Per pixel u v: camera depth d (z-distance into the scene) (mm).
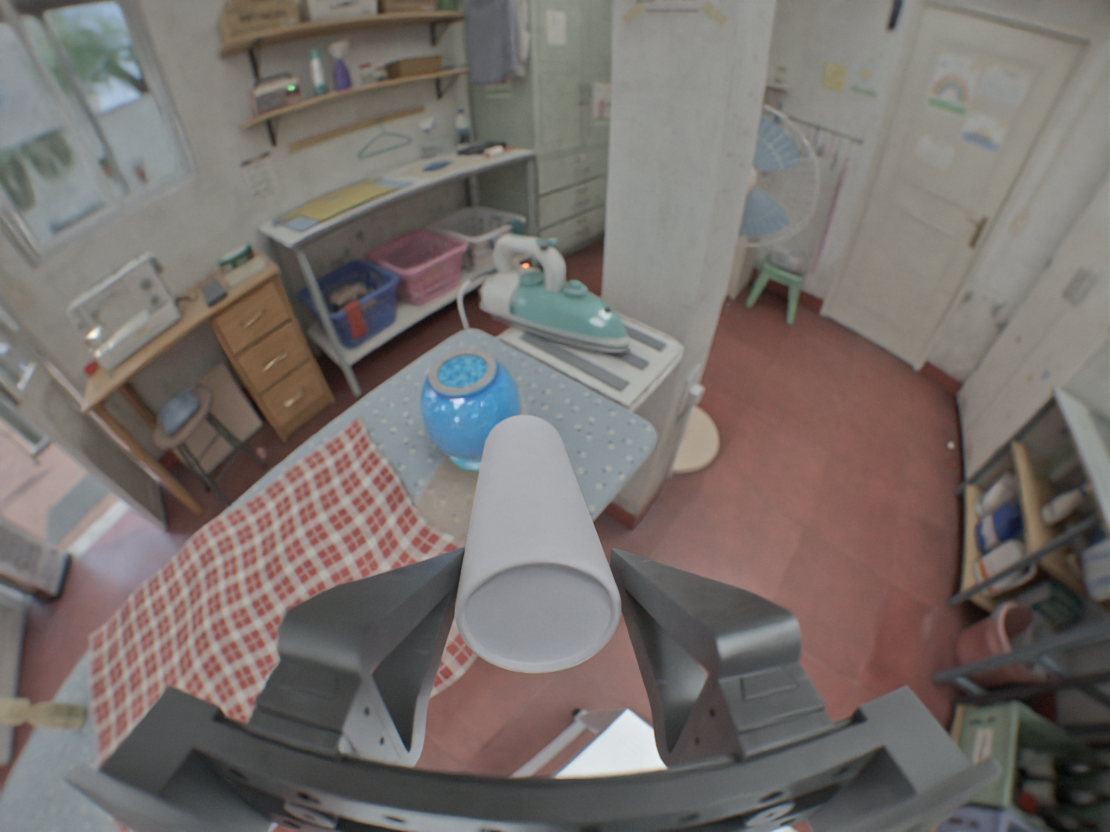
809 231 1982
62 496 1320
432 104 1717
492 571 103
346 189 1526
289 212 1427
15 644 707
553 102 1747
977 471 1173
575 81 1750
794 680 57
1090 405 685
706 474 1483
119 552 1152
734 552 1264
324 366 1970
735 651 61
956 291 1475
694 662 95
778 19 1220
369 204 1323
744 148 520
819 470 1465
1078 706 471
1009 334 1215
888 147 1326
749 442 1578
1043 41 527
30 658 717
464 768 828
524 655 116
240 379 1699
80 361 924
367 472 478
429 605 97
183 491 1233
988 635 718
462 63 1660
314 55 1027
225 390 1445
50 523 1184
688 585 92
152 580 346
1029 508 764
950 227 1318
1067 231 833
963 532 1170
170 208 1011
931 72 927
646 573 106
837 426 1623
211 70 822
